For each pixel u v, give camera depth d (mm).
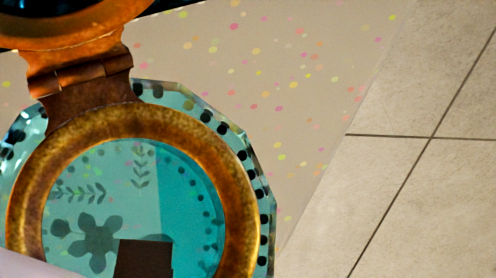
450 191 1965
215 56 287
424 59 1734
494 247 2109
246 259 216
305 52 293
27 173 211
